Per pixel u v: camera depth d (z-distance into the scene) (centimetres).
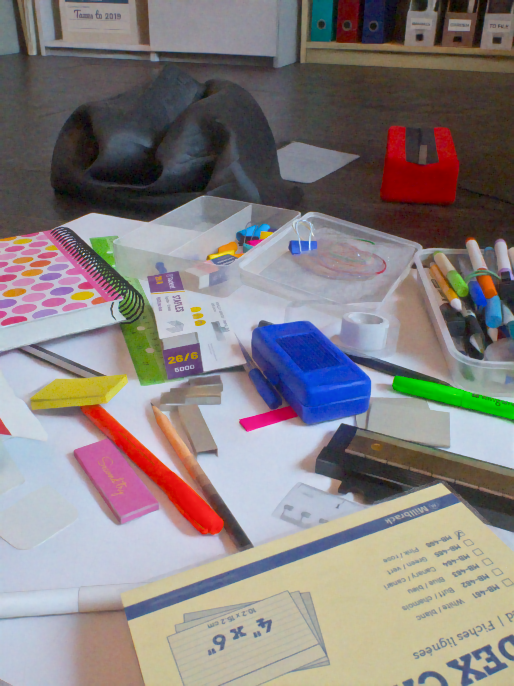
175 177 76.9
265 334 46.9
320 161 103.6
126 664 27.0
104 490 35.5
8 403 37.5
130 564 31.7
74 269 56.6
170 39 234.0
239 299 58.5
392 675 22.9
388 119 142.2
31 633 28.2
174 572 31.3
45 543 32.8
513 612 24.8
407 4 248.4
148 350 50.2
